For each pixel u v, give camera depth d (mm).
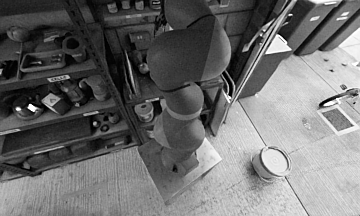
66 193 1599
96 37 975
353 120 2218
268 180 1745
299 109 2282
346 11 2249
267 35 1324
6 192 1582
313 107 2312
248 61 1614
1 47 891
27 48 895
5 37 939
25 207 1522
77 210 1526
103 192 1616
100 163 1768
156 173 994
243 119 2153
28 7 904
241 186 1701
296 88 2500
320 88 2521
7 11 891
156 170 1004
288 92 2448
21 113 992
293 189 1706
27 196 1571
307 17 2113
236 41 1596
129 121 1353
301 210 1604
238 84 1875
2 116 1041
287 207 1613
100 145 1778
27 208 1518
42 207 1528
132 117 1316
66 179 1667
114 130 1436
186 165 885
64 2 569
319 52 3024
